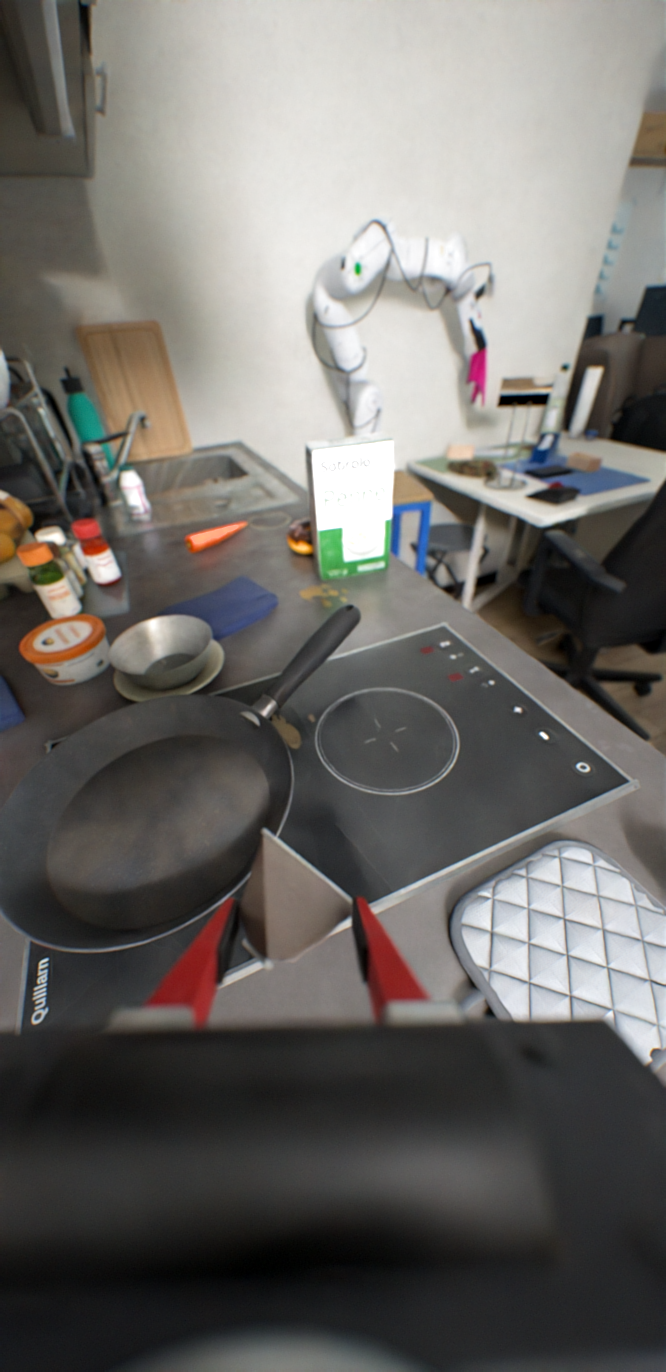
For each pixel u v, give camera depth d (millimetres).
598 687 1581
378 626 583
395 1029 67
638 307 3096
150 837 351
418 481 1914
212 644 544
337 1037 64
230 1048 62
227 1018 265
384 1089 57
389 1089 57
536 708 442
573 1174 58
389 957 124
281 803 342
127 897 315
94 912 309
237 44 1021
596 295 3219
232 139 1107
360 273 1101
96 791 390
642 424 1920
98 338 1205
